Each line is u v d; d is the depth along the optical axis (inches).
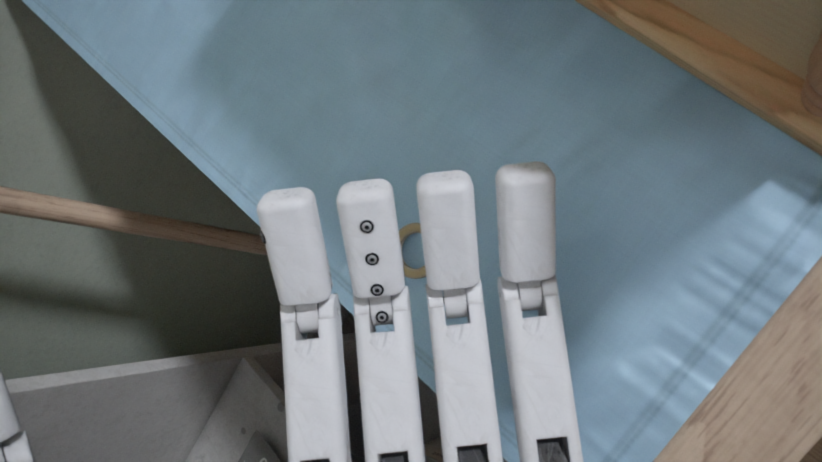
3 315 25.13
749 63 6.14
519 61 8.02
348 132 9.53
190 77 11.83
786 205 6.25
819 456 30.95
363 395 5.63
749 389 6.36
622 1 6.89
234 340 38.91
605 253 7.22
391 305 5.81
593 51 7.48
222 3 11.46
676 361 6.71
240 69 11.04
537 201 5.24
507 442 7.71
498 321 7.91
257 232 34.25
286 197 5.33
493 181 8.10
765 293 6.30
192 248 31.11
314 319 5.84
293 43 10.35
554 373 5.54
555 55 7.75
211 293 34.39
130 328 31.18
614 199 7.21
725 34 6.28
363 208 5.25
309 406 5.61
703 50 6.38
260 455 26.71
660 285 6.86
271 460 26.45
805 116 5.84
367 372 5.64
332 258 9.52
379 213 5.28
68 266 26.10
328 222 9.62
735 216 6.50
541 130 7.78
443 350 5.64
